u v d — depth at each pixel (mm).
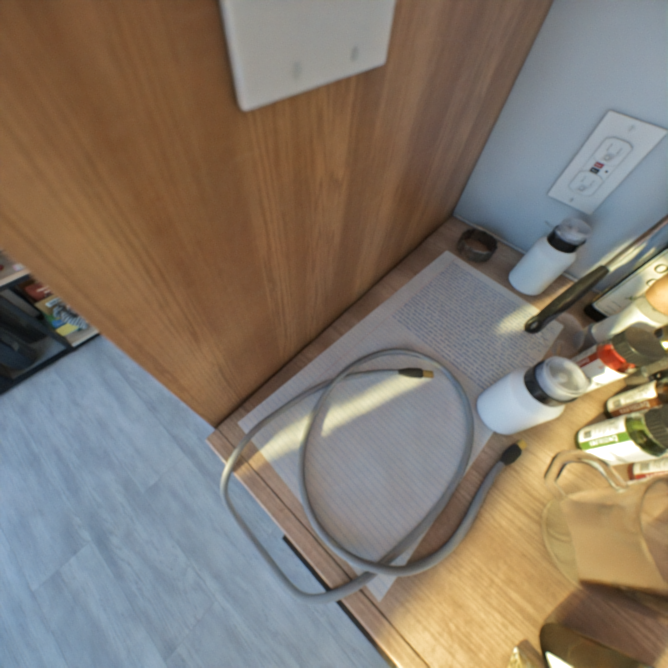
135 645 865
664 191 374
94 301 141
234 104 136
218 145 142
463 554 285
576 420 369
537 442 350
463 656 247
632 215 408
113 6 91
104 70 97
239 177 161
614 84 348
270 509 293
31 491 1047
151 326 177
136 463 1120
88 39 91
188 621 900
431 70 238
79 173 108
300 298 303
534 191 468
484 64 303
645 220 402
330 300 368
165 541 1000
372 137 232
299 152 183
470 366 399
